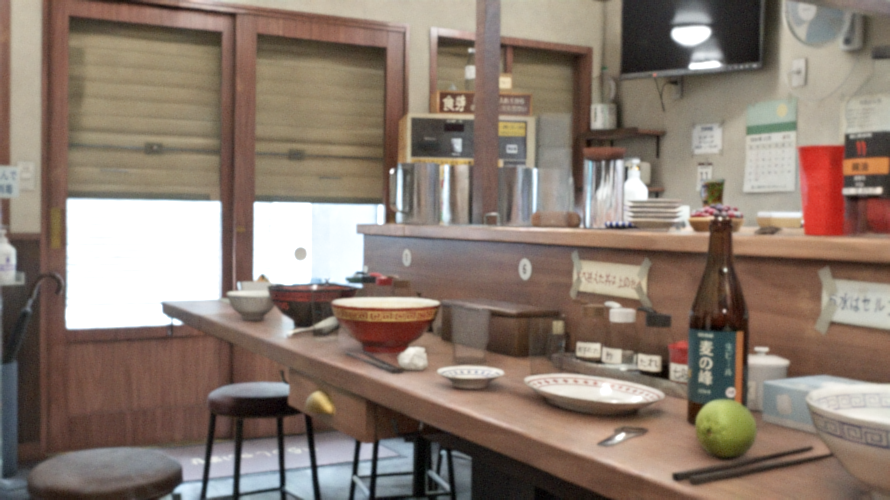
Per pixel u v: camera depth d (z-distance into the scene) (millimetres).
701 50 4578
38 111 4073
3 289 4029
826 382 1191
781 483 919
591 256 1719
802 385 1178
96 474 1911
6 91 4004
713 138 4766
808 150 1440
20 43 4030
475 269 2070
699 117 4859
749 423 1000
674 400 1338
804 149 1446
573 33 5420
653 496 934
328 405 1663
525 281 1903
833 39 3874
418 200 2458
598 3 5499
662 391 1380
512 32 5222
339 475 3967
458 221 2553
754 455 1028
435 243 2226
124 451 2099
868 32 3997
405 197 2469
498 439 1179
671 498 912
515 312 1729
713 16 4538
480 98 2476
